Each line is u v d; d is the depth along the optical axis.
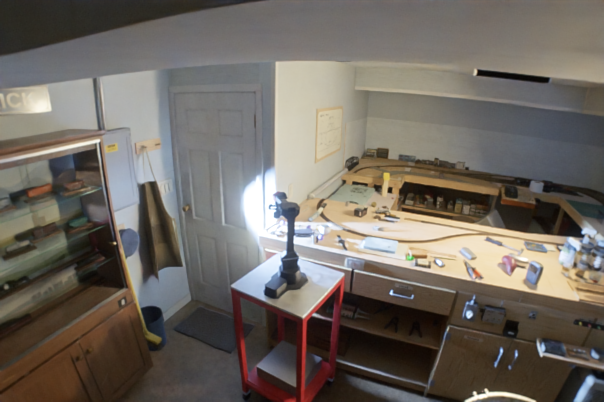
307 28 0.264
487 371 1.859
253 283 1.799
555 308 1.585
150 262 2.604
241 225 2.617
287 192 2.576
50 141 1.339
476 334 1.814
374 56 0.469
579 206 3.026
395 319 2.243
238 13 0.205
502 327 1.748
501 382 1.842
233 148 2.400
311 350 2.455
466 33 0.228
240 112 2.290
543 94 3.038
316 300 1.671
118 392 1.927
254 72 2.131
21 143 1.276
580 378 1.669
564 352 1.512
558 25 0.166
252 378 2.056
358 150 4.519
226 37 0.310
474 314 1.749
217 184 2.572
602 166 3.568
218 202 2.628
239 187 2.498
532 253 2.040
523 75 2.269
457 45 0.291
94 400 1.744
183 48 0.381
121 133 2.033
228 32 0.281
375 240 2.156
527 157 3.976
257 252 2.630
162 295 2.789
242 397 2.092
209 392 2.152
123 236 2.167
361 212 2.558
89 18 0.230
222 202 2.619
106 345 1.823
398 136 4.620
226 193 2.568
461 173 4.099
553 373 1.682
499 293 1.697
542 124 3.784
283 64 2.151
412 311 2.336
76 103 1.759
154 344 2.248
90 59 0.409
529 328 1.681
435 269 1.858
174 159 2.658
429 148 4.496
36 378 1.396
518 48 0.259
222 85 2.246
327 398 2.157
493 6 0.150
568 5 0.131
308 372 2.008
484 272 1.819
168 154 2.610
